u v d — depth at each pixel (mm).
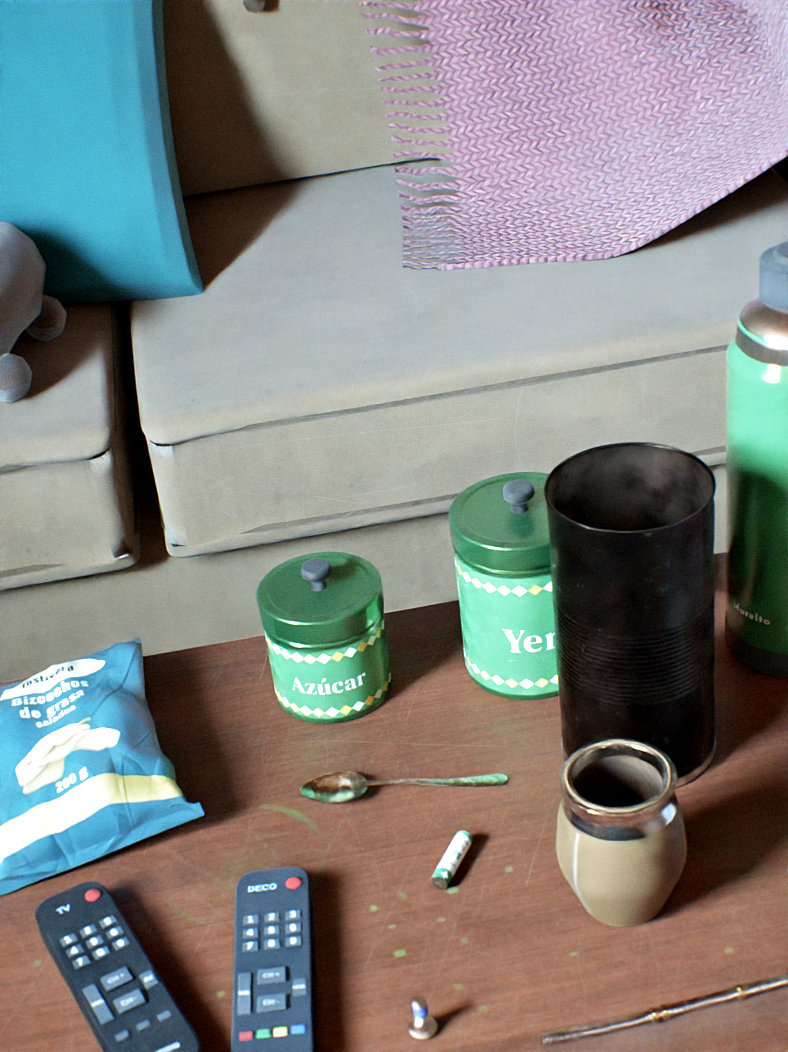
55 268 1695
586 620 1042
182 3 1838
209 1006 992
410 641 1263
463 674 1225
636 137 1770
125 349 1817
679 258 1688
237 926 1016
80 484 1533
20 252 1591
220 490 1561
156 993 979
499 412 1563
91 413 1545
